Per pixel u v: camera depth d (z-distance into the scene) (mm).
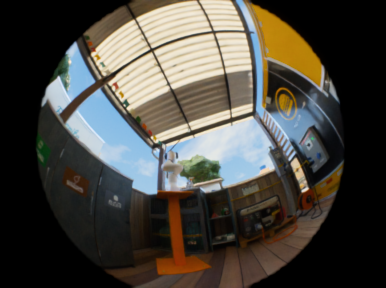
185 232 1026
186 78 1871
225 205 1524
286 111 1153
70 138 326
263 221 864
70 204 194
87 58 754
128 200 695
